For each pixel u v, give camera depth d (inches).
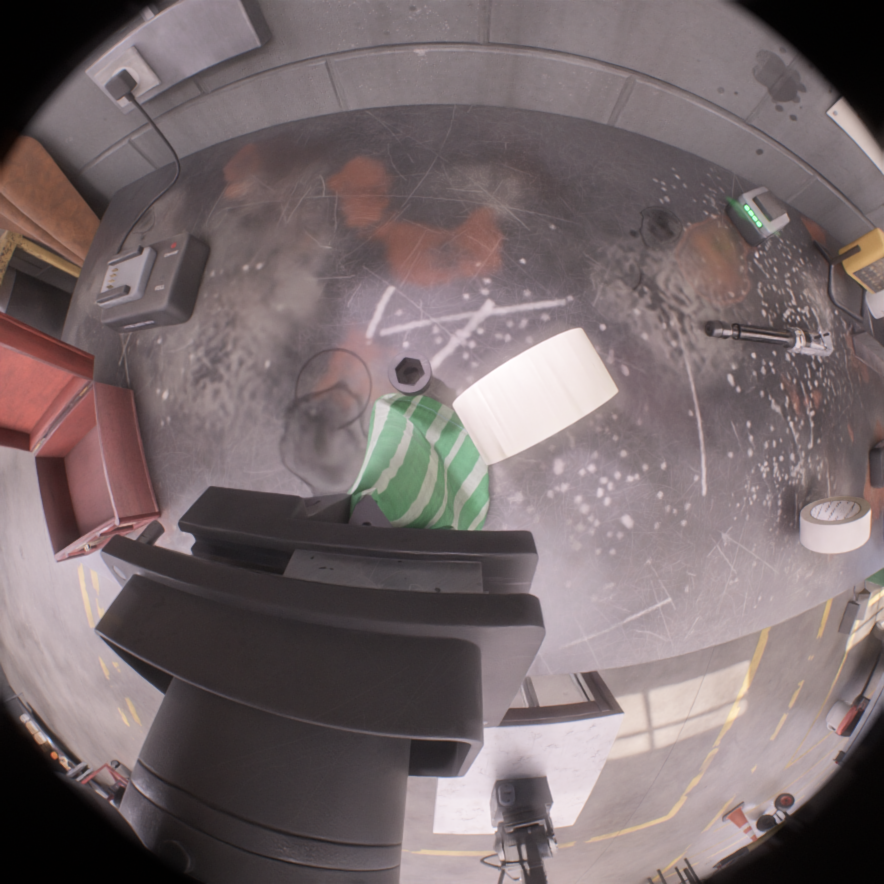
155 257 11.02
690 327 11.92
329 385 12.16
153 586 1.99
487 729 15.50
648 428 11.71
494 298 12.21
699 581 11.17
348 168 12.91
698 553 11.27
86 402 10.22
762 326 11.82
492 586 2.72
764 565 11.03
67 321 13.24
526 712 16.90
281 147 13.26
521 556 2.55
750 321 11.86
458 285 12.28
